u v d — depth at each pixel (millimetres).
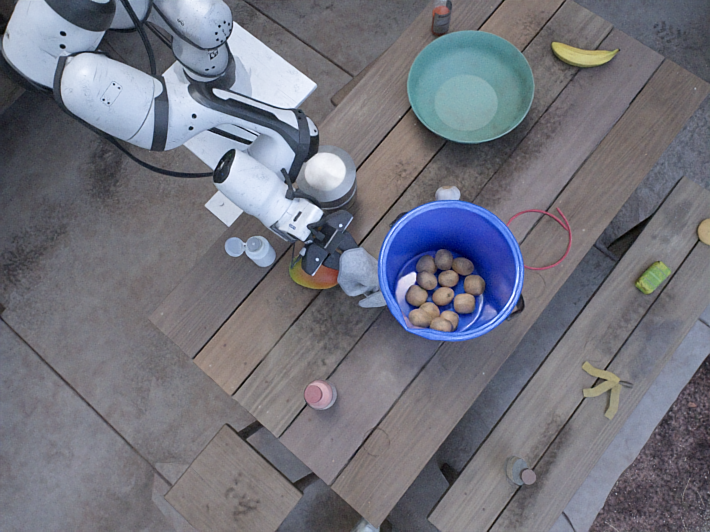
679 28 2215
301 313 1295
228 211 2137
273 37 2329
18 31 765
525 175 1331
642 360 1496
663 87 1362
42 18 742
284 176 981
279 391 1246
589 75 1384
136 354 2039
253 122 912
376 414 1220
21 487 1950
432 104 1384
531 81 1300
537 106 1373
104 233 2164
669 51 2193
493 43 1348
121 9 907
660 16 2234
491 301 1174
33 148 2276
